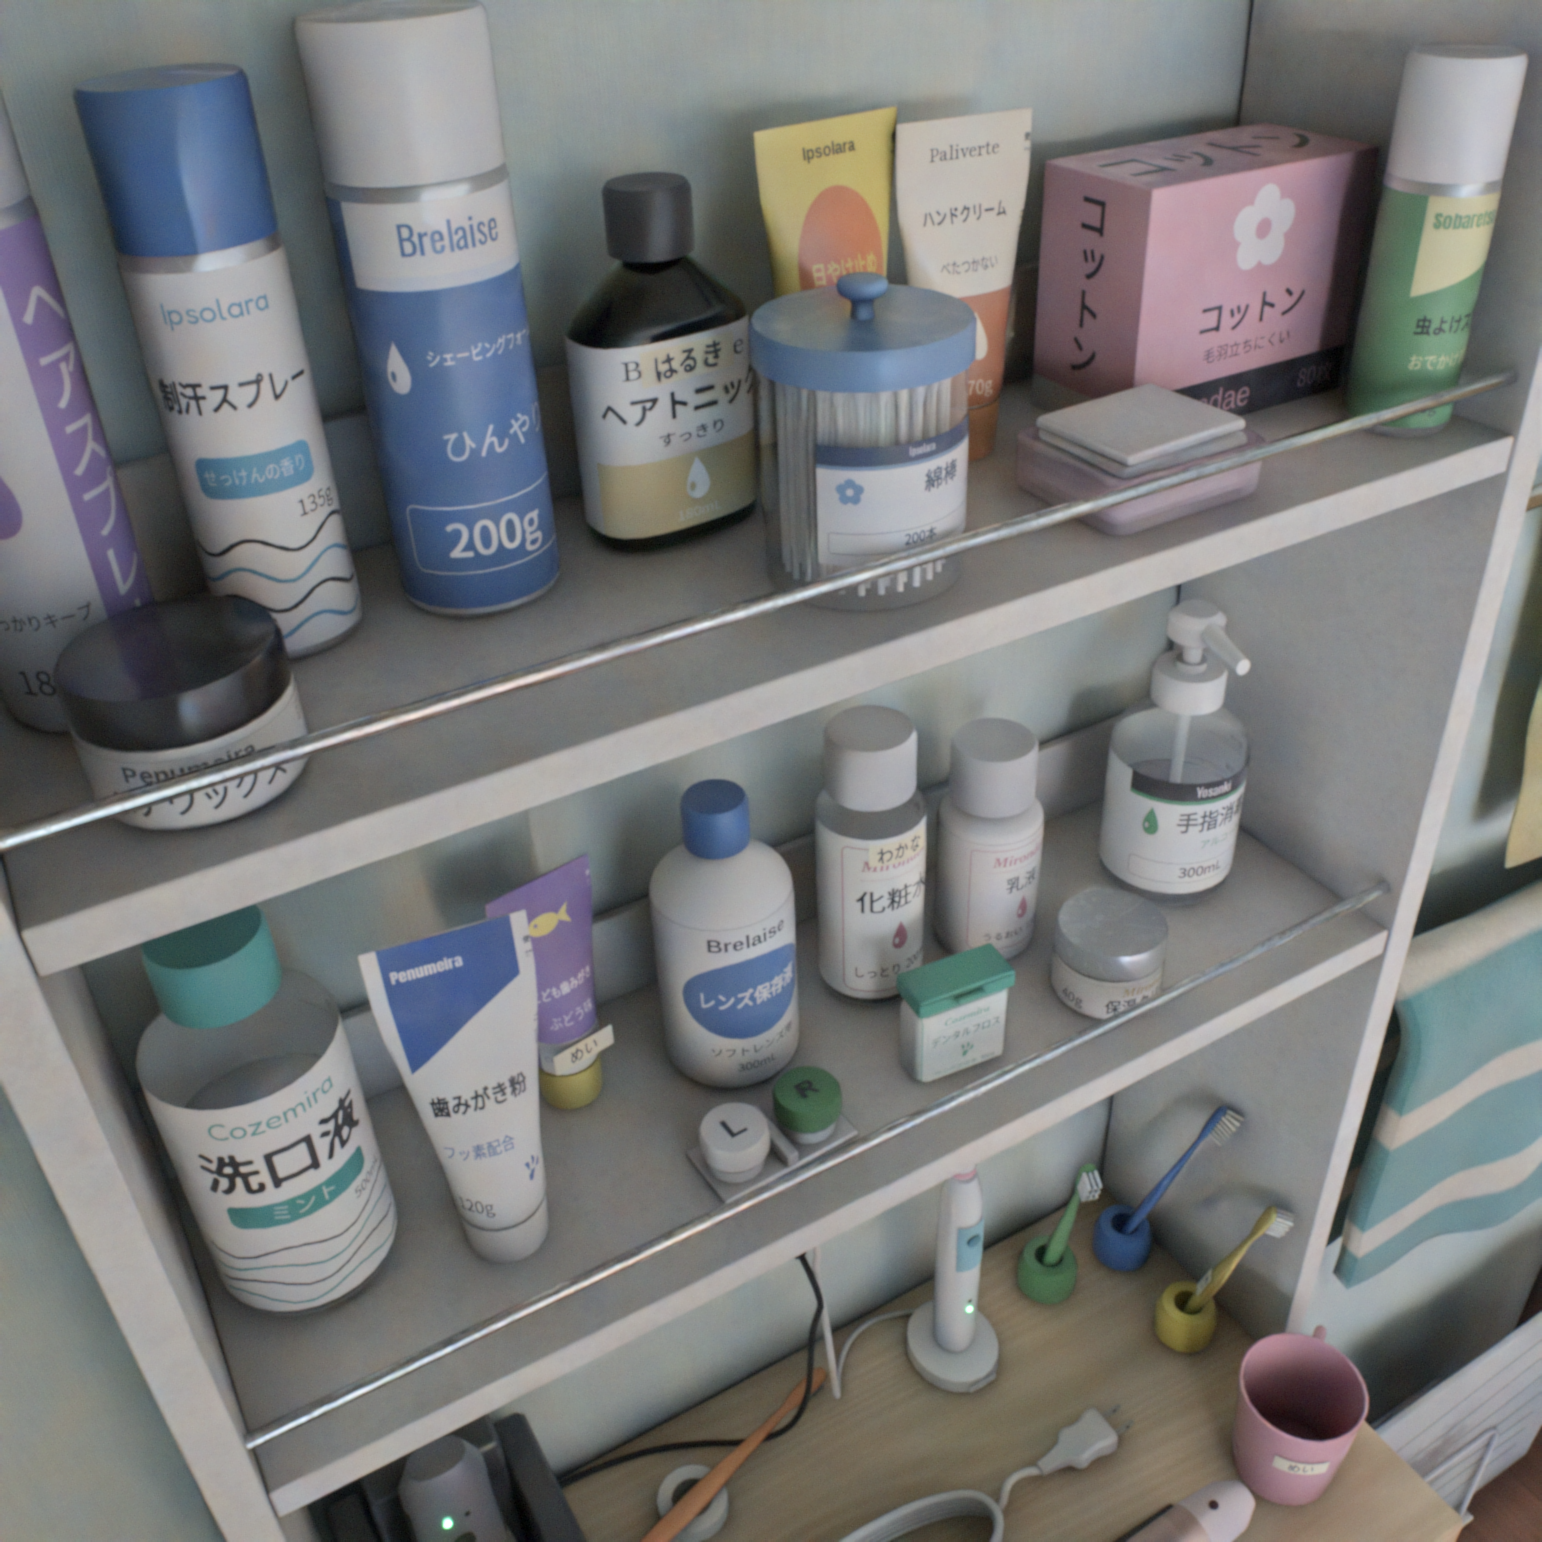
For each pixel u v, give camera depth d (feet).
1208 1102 3.212
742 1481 3.118
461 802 1.445
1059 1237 3.277
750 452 1.857
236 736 1.352
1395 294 1.960
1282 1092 2.976
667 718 1.527
